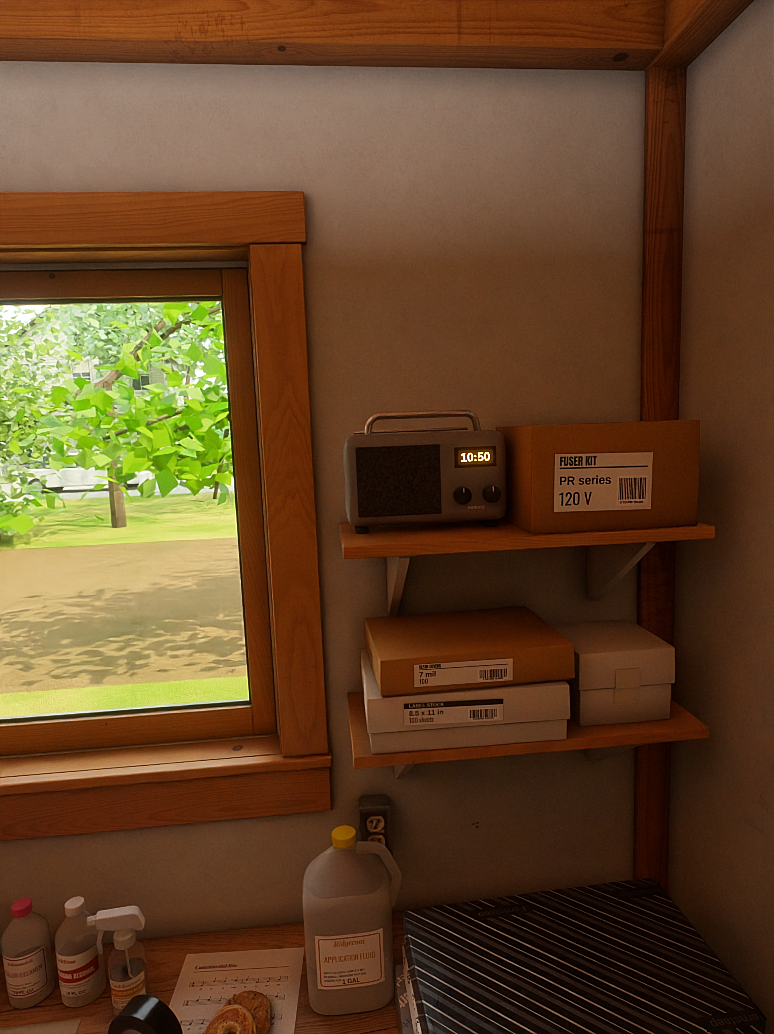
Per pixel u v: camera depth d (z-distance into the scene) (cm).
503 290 116.2
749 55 96.8
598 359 119.7
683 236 116.4
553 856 132.4
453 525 109.8
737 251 101.8
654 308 117.8
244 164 109.1
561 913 104.2
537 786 129.9
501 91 111.7
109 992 113.7
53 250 108.0
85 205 105.4
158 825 121.1
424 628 110.6
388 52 105.2
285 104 108.5
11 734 125.8
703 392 112.8
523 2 103.6
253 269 109.7
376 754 99.1
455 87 110.9
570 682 108.6
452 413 105.8
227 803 121.8
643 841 132.2
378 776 126.2
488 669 98.6
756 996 106.7
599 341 119.2
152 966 118.9
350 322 114.3
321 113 109.3
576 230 116.1
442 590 122.5
